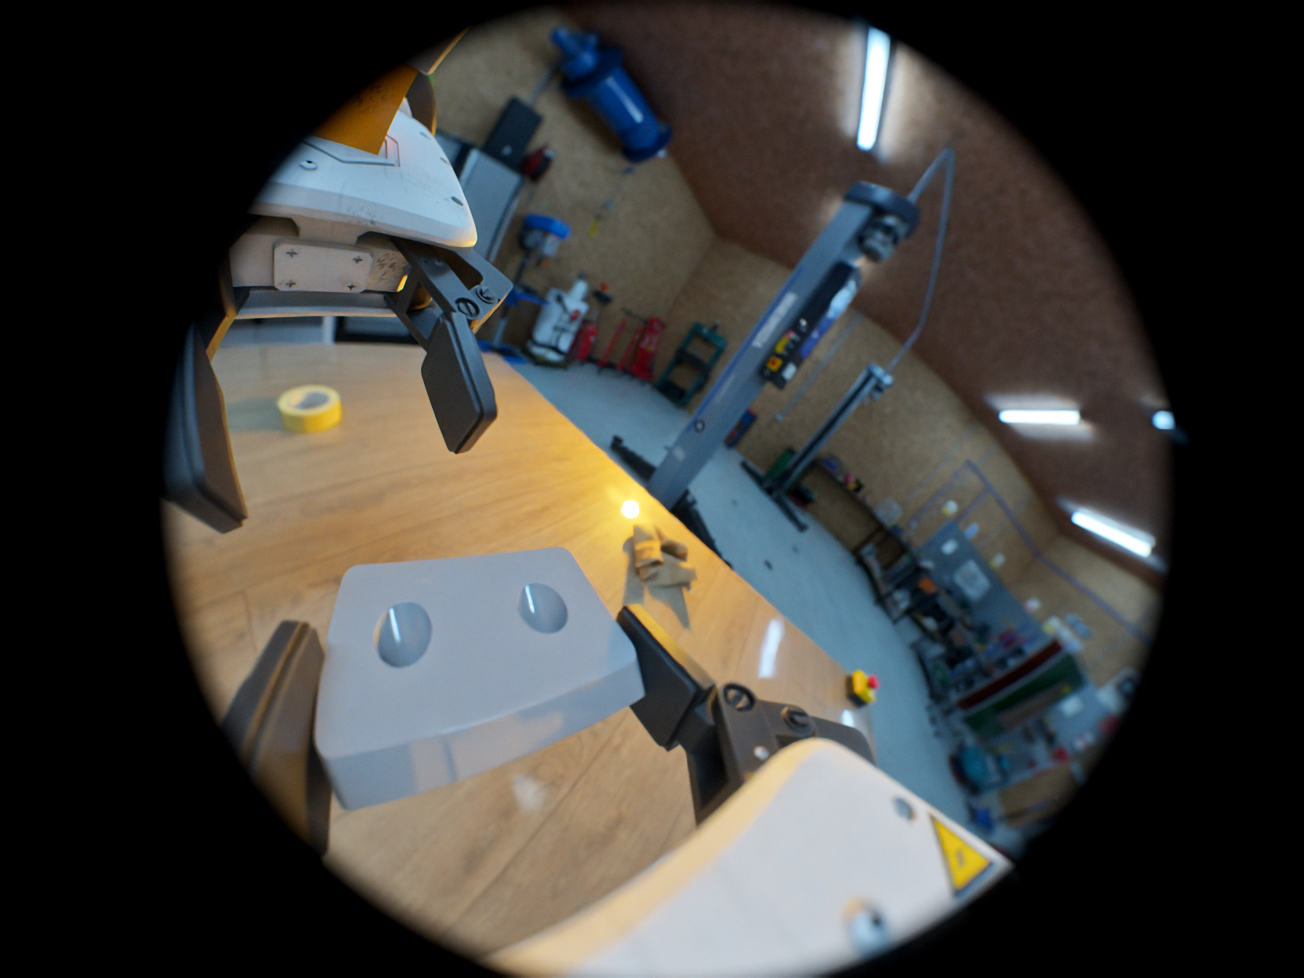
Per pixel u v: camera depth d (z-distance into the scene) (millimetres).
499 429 605
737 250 4313
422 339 72
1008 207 591
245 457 157
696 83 1042
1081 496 1654
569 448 720
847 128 921
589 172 2024
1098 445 1065
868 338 3805
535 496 519
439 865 79
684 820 212
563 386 3121
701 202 3368
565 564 95
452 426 73
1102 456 1060
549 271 2831
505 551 391
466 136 988
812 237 2724
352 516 256
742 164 2011
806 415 4725
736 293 4621
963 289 1591
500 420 633
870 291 2977
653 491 2012
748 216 3120
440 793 130
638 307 4634
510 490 490
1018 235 687
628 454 2422
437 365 68
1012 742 1496
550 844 142
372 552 251
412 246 50
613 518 607
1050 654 1147
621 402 3819
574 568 95
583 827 169
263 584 125
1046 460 2095
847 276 1066
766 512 3658
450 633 53
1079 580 1822
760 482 4361
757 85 881
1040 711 1017
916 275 1988
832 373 4293
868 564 4339
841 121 887
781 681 482
